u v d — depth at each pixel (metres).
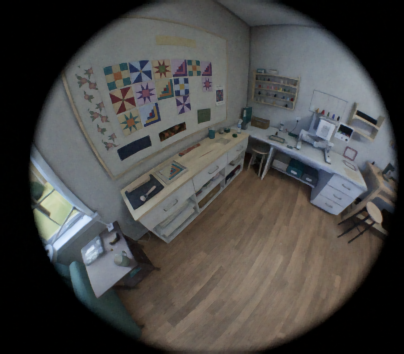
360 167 1.054
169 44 0.555
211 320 0.591
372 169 0.767
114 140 0.652
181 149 1.280
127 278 0.723
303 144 1.415
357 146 0.987
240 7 0.529
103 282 0.414
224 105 1.457
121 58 0.400
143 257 0.922
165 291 0.792
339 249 0.877
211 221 1.439
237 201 1.656
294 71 1.107
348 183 0.904
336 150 1.289
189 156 1.164
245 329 0.496
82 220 0.610
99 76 0.367
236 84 1.473
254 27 0.932
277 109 1.662
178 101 0.929
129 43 0.368
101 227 0.772
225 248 1.173
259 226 1.347
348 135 0.807
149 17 0.309
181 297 0.762
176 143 1.186
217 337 0.450
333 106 1.016
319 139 1.147
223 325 0.547
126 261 0.547
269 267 0.958
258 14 0.611
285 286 0.766
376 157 0.778
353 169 0.971
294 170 1.695
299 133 1.631
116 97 0.527
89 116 0.441
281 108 1.606
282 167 1.831
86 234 0.639
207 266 1.025
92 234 0.695
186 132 1.186
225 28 0.771
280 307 0.608
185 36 0.584
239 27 0.866
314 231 1.167
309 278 0.756
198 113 1.186
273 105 1.602
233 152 1.406
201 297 0.774
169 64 0.668
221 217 1.477
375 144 0.734
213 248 1.178
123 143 0.721
